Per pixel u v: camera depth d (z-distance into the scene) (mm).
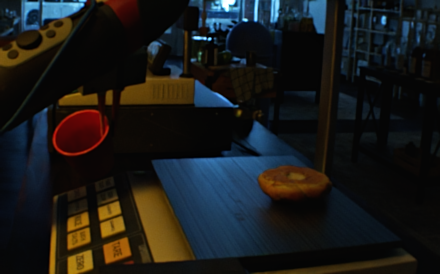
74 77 661
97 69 683
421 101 7287
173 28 11668
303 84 7022
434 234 3160
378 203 3660
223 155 1316
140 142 1269
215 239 581
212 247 562
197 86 1563
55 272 600
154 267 493
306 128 5741
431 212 3512
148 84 1257
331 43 758
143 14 694
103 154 1004
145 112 1256
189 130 1291
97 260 603
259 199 702
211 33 3324
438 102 6881
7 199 3428
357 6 9254
